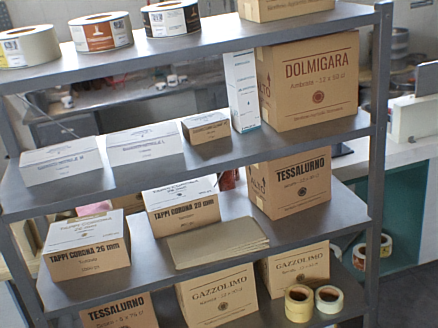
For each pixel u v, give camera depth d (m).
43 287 1.426
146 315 1.636
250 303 1.745
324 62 1.344
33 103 3.303
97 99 3.547
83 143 1.360
